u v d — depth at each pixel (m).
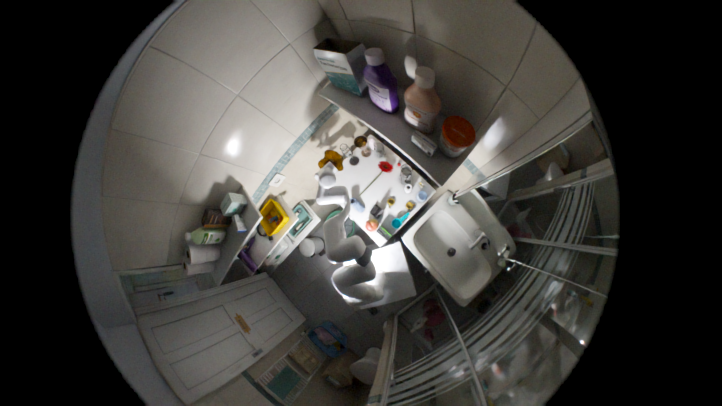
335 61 0.390
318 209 1.678
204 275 3.083
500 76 0.158
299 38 0.345
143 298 1.490
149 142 0.236
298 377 1.260
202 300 1.231
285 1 0.177
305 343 1.895
